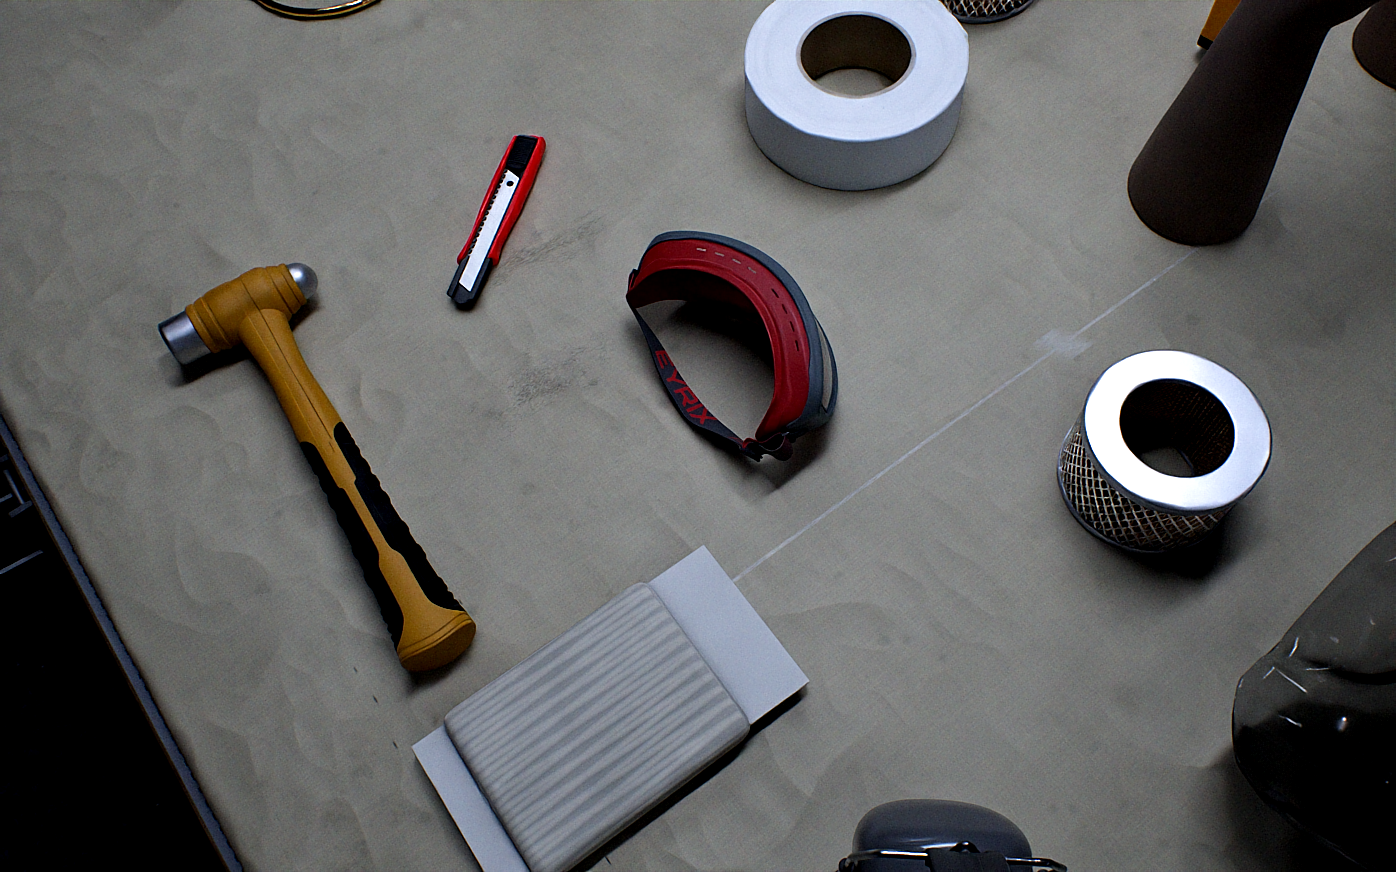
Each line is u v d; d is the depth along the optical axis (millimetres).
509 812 597
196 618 681
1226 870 587
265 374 757
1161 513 615
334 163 837
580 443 720
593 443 720
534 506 702
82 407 753
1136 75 832
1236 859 589
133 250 810
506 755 610
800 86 775
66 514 718
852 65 847
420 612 639
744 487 700
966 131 817
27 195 838
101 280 799
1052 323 741
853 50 834
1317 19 600
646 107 845
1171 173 730
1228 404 631
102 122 868
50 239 818
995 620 654
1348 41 837
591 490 705
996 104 827
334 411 712
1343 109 808
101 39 909
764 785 619
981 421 712
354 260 796
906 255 771
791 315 671
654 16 887
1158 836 596
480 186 820
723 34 874
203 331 732
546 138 837
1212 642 641
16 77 894
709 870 601
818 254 776
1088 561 667
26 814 1454
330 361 759
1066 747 619
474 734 616
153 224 820
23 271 807
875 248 775
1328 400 705
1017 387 721
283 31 901
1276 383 713
